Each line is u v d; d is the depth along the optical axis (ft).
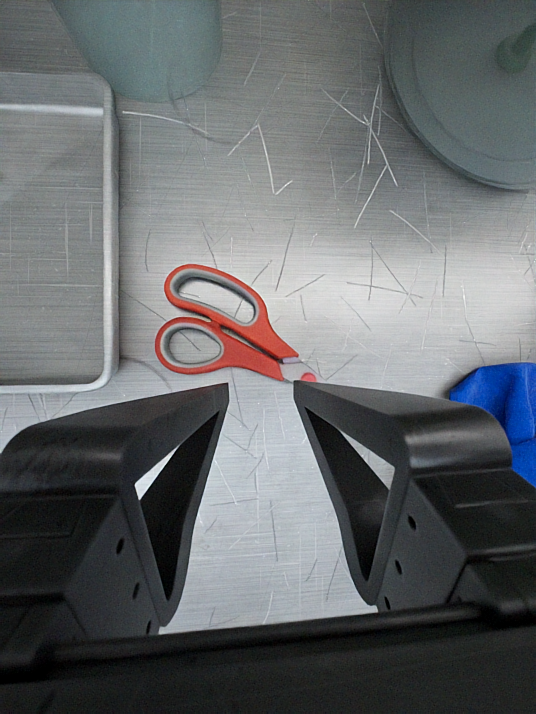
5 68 0.461
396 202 0.599
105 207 0.475
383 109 0.598
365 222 0.593
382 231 0.596
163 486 0.231
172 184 0.556
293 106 0.580
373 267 0.594
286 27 0.579
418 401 0.178
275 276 0.574
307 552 0.577
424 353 0.603
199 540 0.557
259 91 0.573
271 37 0.576
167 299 0.554
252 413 0.568
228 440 0.564
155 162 0.553
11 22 0.529
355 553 0.202
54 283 0.525
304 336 0.579
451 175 0.612
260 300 0.535
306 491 0.578
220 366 0.530
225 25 0.567
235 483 0.565
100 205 0.534
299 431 0.577
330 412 0.238
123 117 0.548
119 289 0.546
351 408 0.193
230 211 0.566
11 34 0.529
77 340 0.529
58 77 0.472
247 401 0.568
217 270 0.527
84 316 0.530
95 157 0.533
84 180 0.531
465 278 0.613
